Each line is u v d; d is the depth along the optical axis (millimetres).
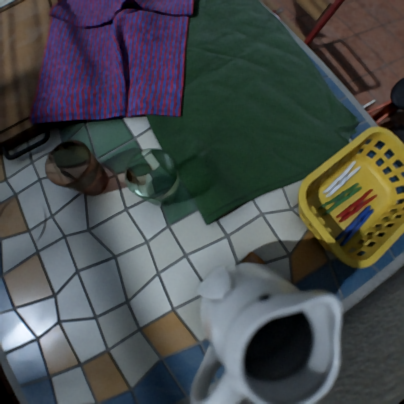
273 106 414
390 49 1422
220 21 476
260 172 378
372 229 335
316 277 338
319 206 364
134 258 347
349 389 208
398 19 1522
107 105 403
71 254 350
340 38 1436
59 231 358
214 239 355
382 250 279
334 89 430
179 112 406
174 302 330
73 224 361
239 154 388
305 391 134
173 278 340
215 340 178
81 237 356
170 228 361
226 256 348
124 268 343
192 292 334
